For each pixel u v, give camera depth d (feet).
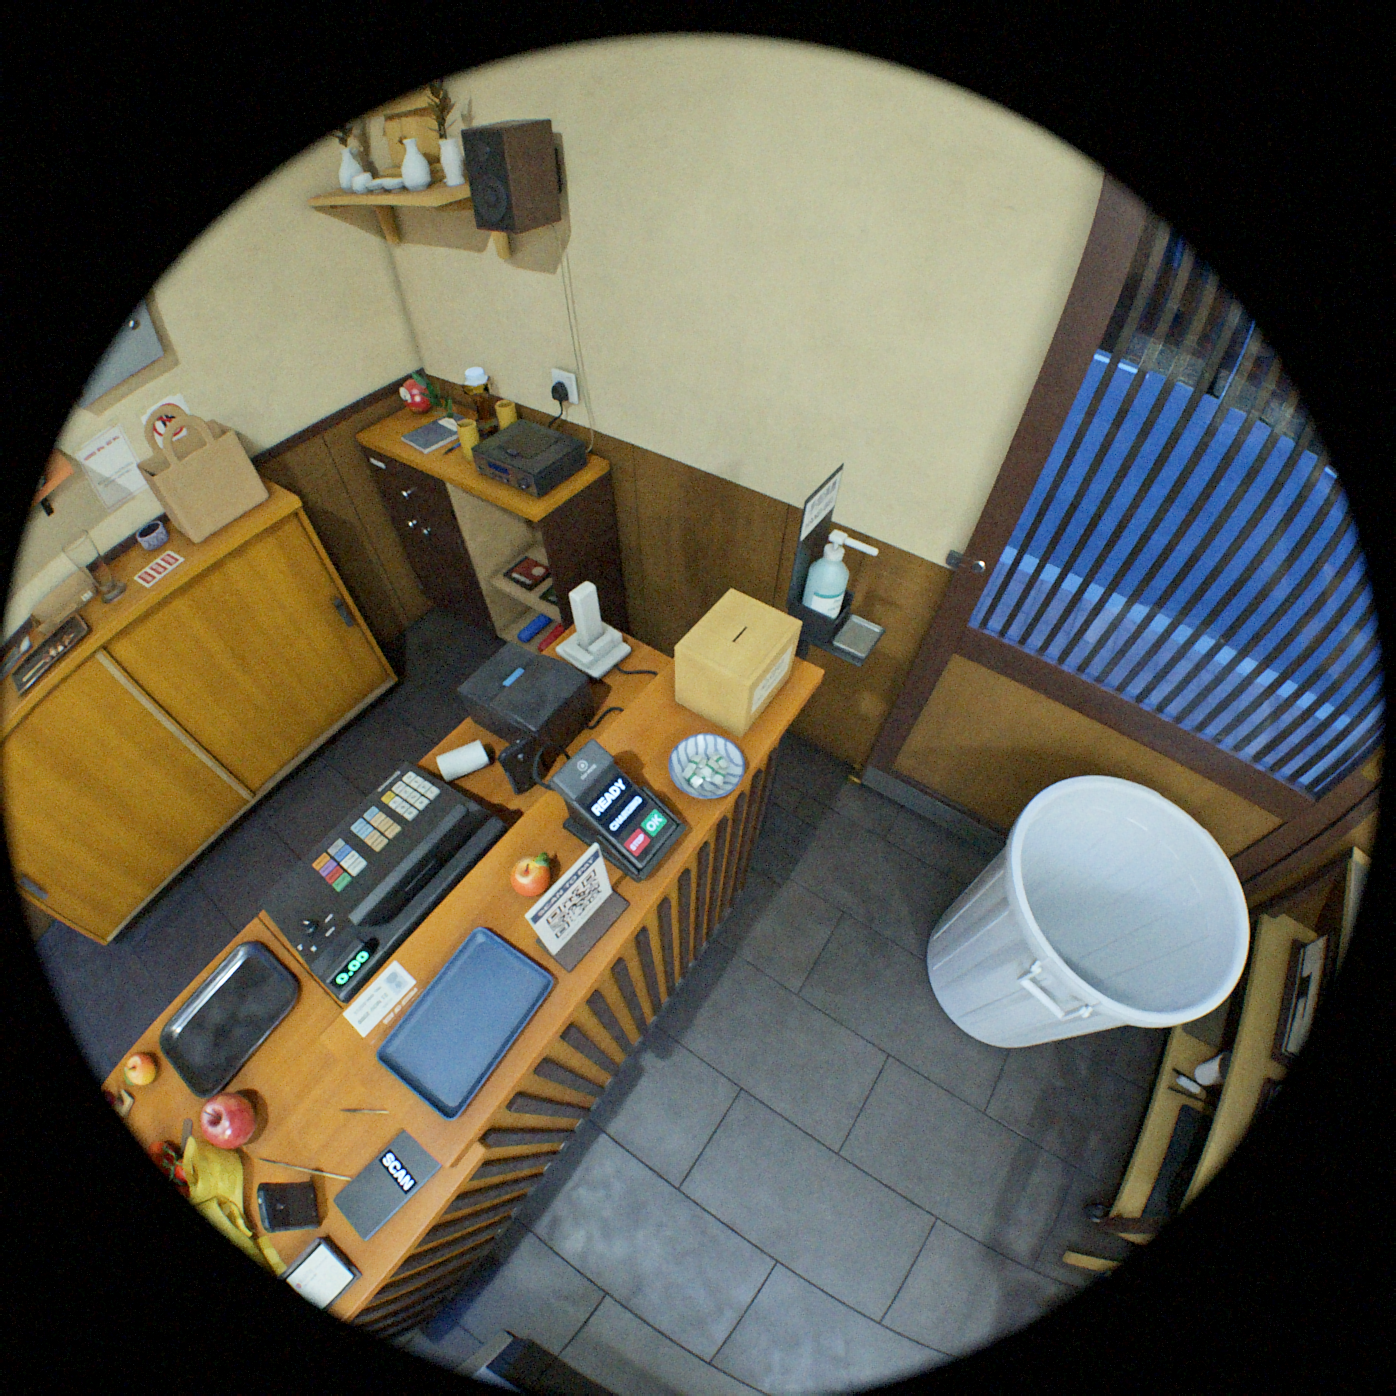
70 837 4.666
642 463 5.708
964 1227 4.430
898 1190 4.629
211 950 5.690
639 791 2.562
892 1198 4.594
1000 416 3.598
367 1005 2.242
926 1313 4.038
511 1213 4.308
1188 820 4.166
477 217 3.941
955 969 5.066
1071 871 5.277
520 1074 2.124
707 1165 4.768
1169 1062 4.669
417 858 2.593
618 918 2.472
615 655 3.972
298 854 6.358
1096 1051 5.224
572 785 2.403
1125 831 4.618
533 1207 4.550
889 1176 4.696
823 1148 4.839
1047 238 2.766
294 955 2.874
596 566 6.583
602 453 5.923
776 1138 4.890
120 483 4.537
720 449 5.071
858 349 3.827
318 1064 2.577
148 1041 2.558
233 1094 2.327
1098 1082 5.059
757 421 4.673
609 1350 3.918
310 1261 2.040
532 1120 3.294
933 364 3.618
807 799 6.830
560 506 5.622
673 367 4.754
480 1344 3.877
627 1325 4.044
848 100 2.760
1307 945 4.162
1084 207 2.536
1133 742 4.456
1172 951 4.295
